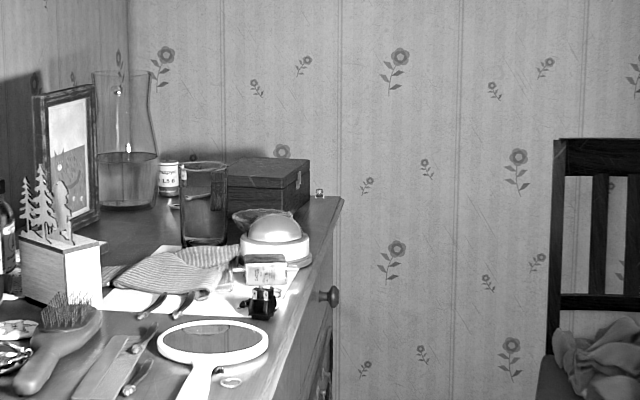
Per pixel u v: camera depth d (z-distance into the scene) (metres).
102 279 1.365
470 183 2.477
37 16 1.935
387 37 2.441
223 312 1.260
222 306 1.282
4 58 1.789
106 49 2.351
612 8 2.365
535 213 2.470
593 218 2.343
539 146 2.441
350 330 2.579
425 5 2.417
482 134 2.453
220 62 2.502
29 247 1.279
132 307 1.280
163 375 1.071
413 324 2.556
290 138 2.513
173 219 1.720
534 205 2.467
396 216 2.514
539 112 2.427
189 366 1.095
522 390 2.550
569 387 2.142
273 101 2.503
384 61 2.452
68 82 2.108
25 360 1.080
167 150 2.558
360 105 2.478
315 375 1.629
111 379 1.052
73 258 1.239
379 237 2.528
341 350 2.592
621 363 2.041
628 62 2.382
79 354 1.129
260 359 1.113
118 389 1.028
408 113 2.466
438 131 2.465
